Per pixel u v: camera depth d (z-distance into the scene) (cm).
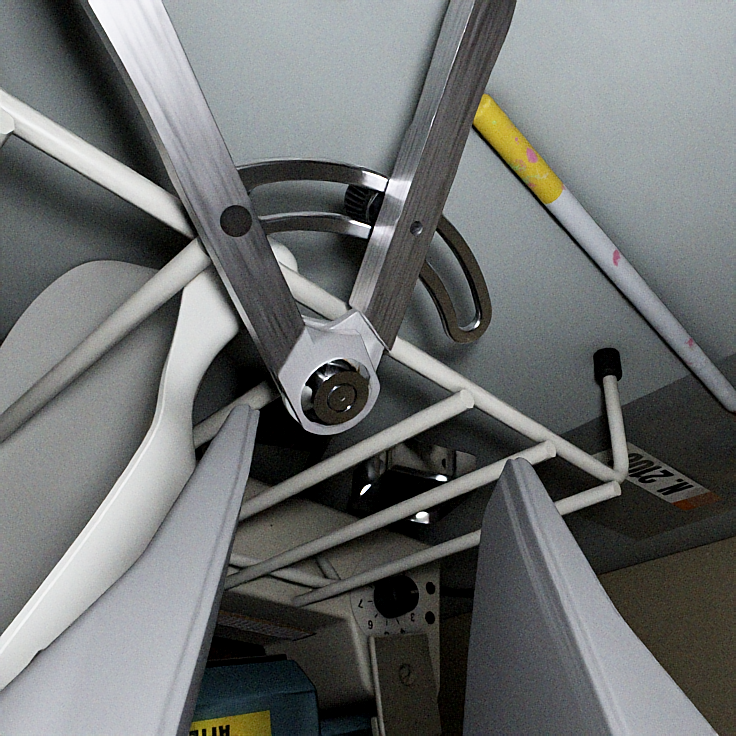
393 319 16.8
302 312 27.0
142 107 12.0
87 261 24.3
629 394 32.7
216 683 32.1
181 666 5.6
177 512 6.8
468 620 62.7
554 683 7.6
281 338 15.3
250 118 19.9
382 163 21.3
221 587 7.6
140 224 23.0
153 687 5.3
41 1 17.0
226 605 35.2
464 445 36.2
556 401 33.0
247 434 8.3
